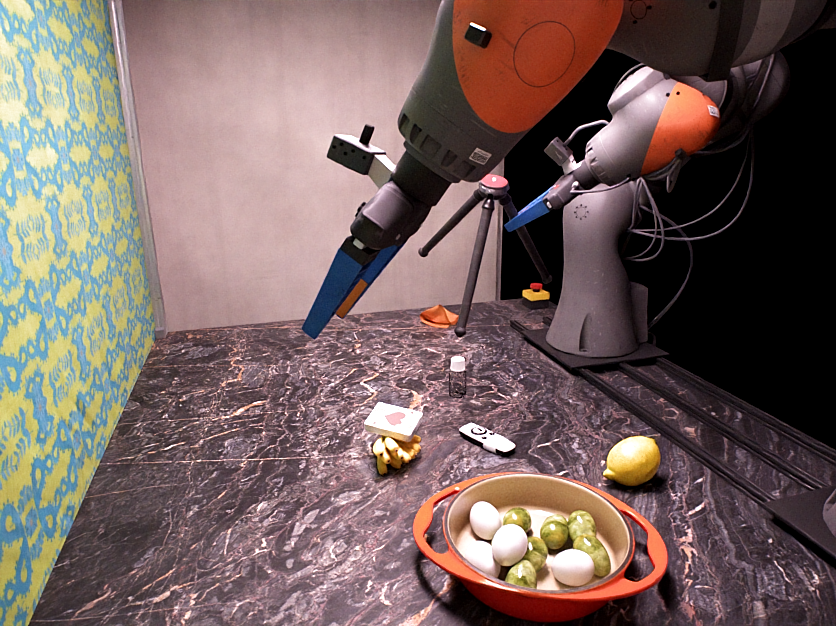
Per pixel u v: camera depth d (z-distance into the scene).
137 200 1.606
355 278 0.525
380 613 0.707
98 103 1.281
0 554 0.641
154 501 0.932
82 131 1.137
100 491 0.959
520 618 0.684
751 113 1.098
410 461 1.041
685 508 0.895
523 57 0.432
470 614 0.703
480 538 0.831
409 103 0.489
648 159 0.929
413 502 0.924
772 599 0.712
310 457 1.059
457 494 0.838
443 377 1.402
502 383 1.362
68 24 1.097
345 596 0.734
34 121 0.879
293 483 0.979
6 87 0.782
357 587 0.749
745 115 1.153
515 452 1.065
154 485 0.976
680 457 1.037
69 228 1.006
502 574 0.761
